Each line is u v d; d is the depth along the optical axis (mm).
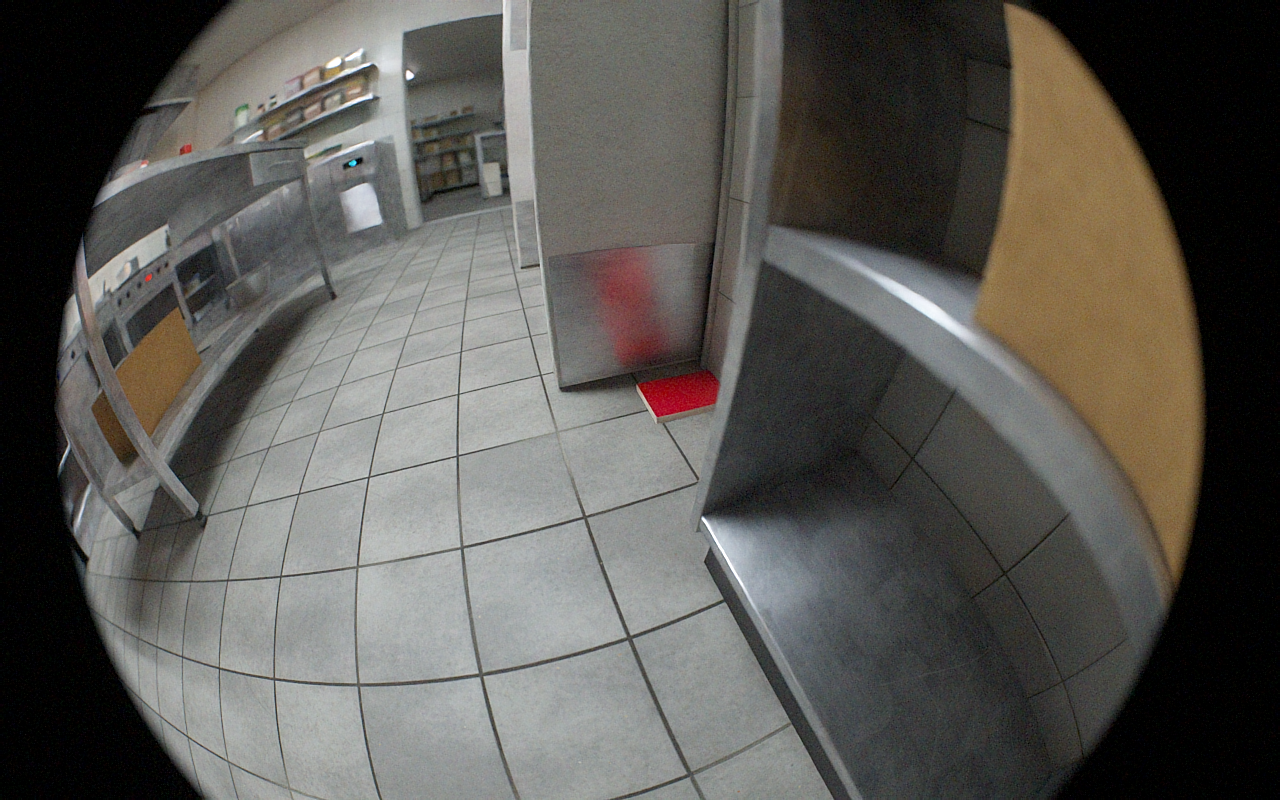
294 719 204
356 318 1147
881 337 297
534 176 472
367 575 423
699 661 369
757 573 325
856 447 444
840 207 186
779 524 368
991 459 243
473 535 501
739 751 273
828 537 350
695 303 736
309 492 525
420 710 289
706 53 388
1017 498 209
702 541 504
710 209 604
